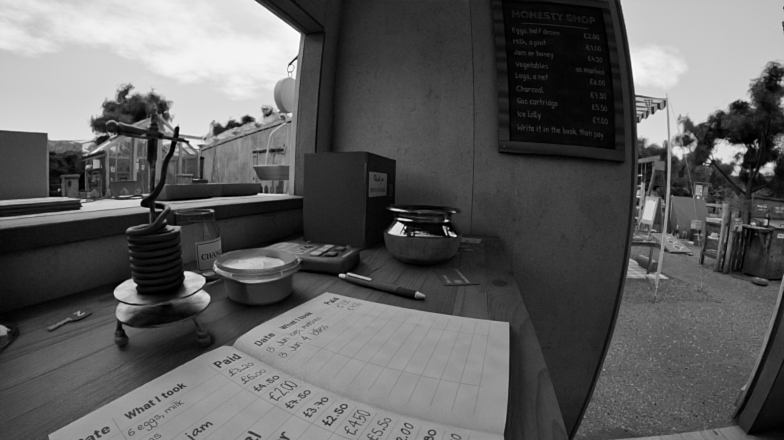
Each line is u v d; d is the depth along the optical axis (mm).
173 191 531
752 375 590
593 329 749
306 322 253
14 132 306
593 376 753
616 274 718
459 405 149
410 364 194
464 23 778
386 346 220
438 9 795
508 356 200
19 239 161
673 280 2592
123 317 163
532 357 212
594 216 729
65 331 156
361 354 206
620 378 1170
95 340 161
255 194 826
